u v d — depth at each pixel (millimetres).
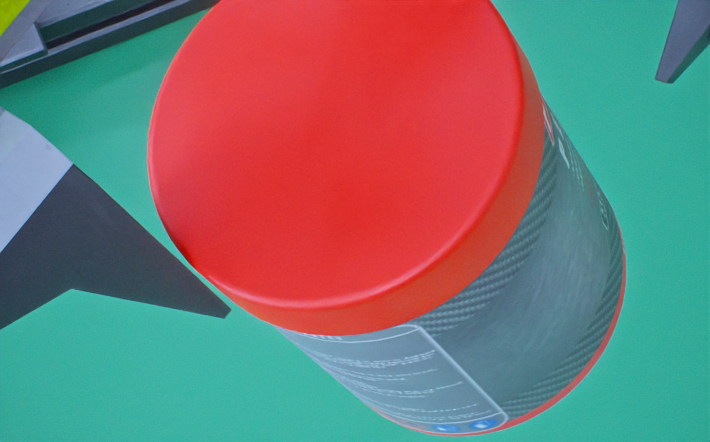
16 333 752
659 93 778
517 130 376
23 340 750
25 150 346
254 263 384
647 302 736
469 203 373
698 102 775
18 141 344
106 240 367
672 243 747
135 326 749
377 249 376
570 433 714
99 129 792
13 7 348
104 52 810
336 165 385
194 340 744
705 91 777
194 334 745
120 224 368
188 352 742
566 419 717
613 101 778
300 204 385
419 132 382
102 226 365
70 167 355
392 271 373
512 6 804
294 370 735
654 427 712
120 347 745
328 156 387
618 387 721
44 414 735
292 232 383
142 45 810
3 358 747
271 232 385
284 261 382
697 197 755
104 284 372
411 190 378
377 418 723
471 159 376
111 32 801
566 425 716
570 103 780
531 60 791
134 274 377
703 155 763
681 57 398
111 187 779
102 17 792
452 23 388
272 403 729
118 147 787
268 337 742
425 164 379
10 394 740
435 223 374
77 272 366
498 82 380
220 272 385
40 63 800
